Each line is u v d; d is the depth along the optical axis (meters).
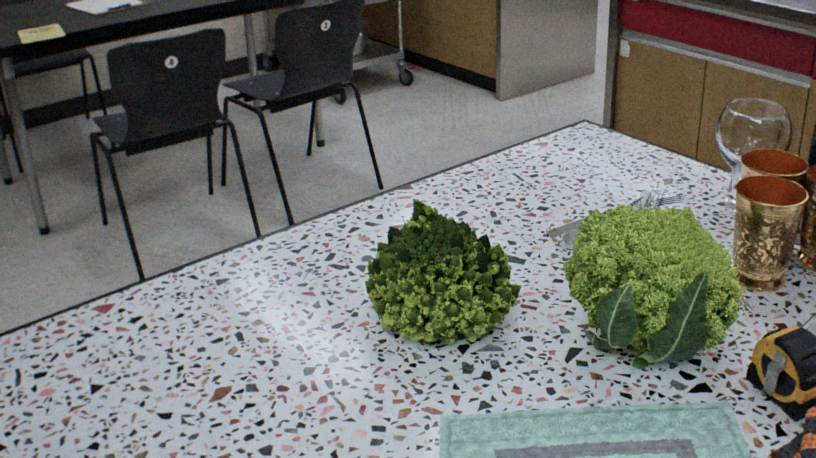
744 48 2.536
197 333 0.871
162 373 0.806
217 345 0.853
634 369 0.837
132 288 0.948
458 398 0.790
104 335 0.859
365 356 0.846
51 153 3.577
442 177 1.254
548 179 1.255
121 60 2.328
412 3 4.605
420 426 0.752
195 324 0.887
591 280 0.803
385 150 3.659
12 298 2.489
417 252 0.846
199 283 0.964
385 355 0.849
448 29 4.443
